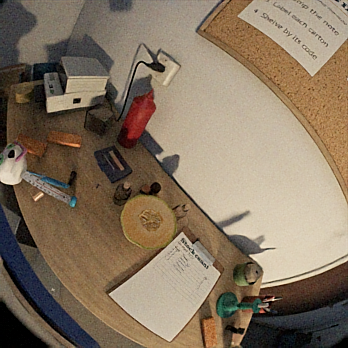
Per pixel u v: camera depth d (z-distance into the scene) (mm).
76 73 322
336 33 142
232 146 399
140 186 428
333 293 271
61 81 390
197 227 451
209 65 356
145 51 437
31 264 305
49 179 228
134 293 204
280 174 351
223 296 293
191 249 376
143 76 475
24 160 170
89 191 311
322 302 315
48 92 284
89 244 229
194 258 358
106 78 426
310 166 301
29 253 303
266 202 393
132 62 480
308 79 235
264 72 283
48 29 491
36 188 193
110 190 355
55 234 187
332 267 279
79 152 354
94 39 570
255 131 355
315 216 317
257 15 230
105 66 571
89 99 432
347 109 199
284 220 376
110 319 123
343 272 250
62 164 295
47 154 273
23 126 238
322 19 146
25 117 253
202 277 322
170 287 258
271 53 258
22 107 251
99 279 187
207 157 449
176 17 341
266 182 377
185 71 395
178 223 421
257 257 470
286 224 375
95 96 446
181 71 401
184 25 341
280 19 208
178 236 384
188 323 191
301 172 318
